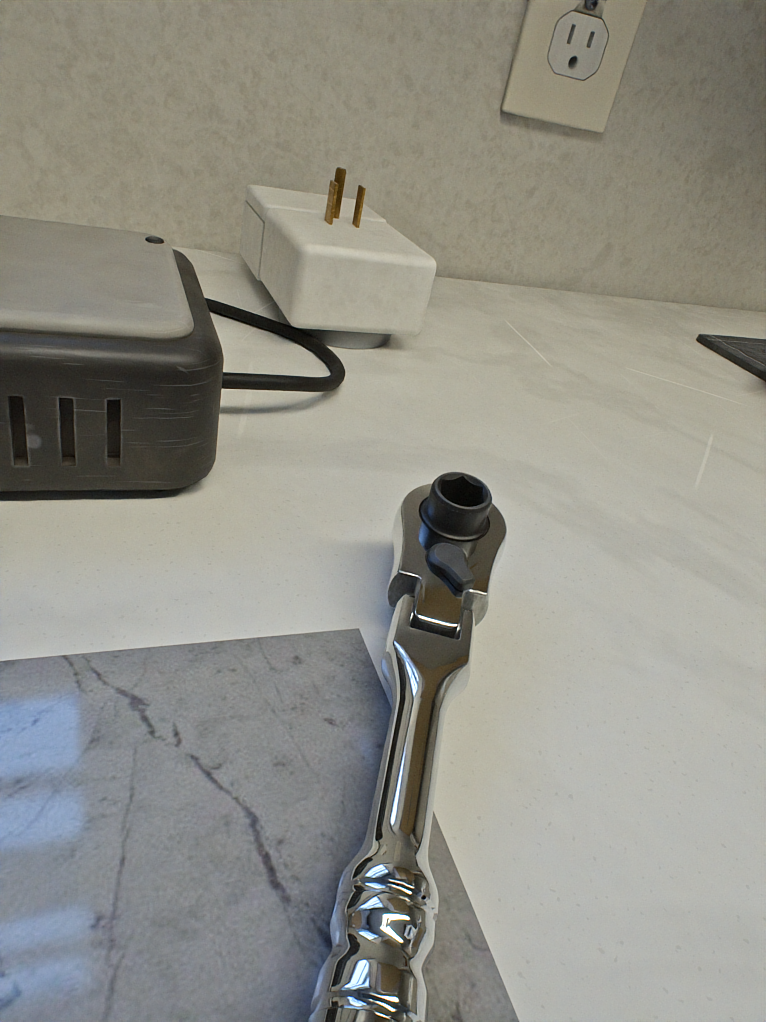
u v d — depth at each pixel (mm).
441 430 252
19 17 310
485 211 426
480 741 138
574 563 197
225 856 108
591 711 151
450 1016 96
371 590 170
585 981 105
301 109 364
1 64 317
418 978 86
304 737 128
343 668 144
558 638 169
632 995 104
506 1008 98
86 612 146
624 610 183
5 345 150
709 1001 106
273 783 119
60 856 103
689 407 324
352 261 276
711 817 134
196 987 93
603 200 447
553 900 114
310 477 208
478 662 156
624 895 117
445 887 110
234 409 234
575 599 183
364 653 149
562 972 105
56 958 92
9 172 340
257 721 129
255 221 328
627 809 132
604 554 204
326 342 299
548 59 383
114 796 112
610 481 245
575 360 350
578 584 189
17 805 108
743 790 141
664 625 181
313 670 142
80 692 127
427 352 318
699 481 259
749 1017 105
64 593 149
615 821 129
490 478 229
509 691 151
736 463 280
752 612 194
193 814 112
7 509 169
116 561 161
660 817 132
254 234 330
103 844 106
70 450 170
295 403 247
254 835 111
